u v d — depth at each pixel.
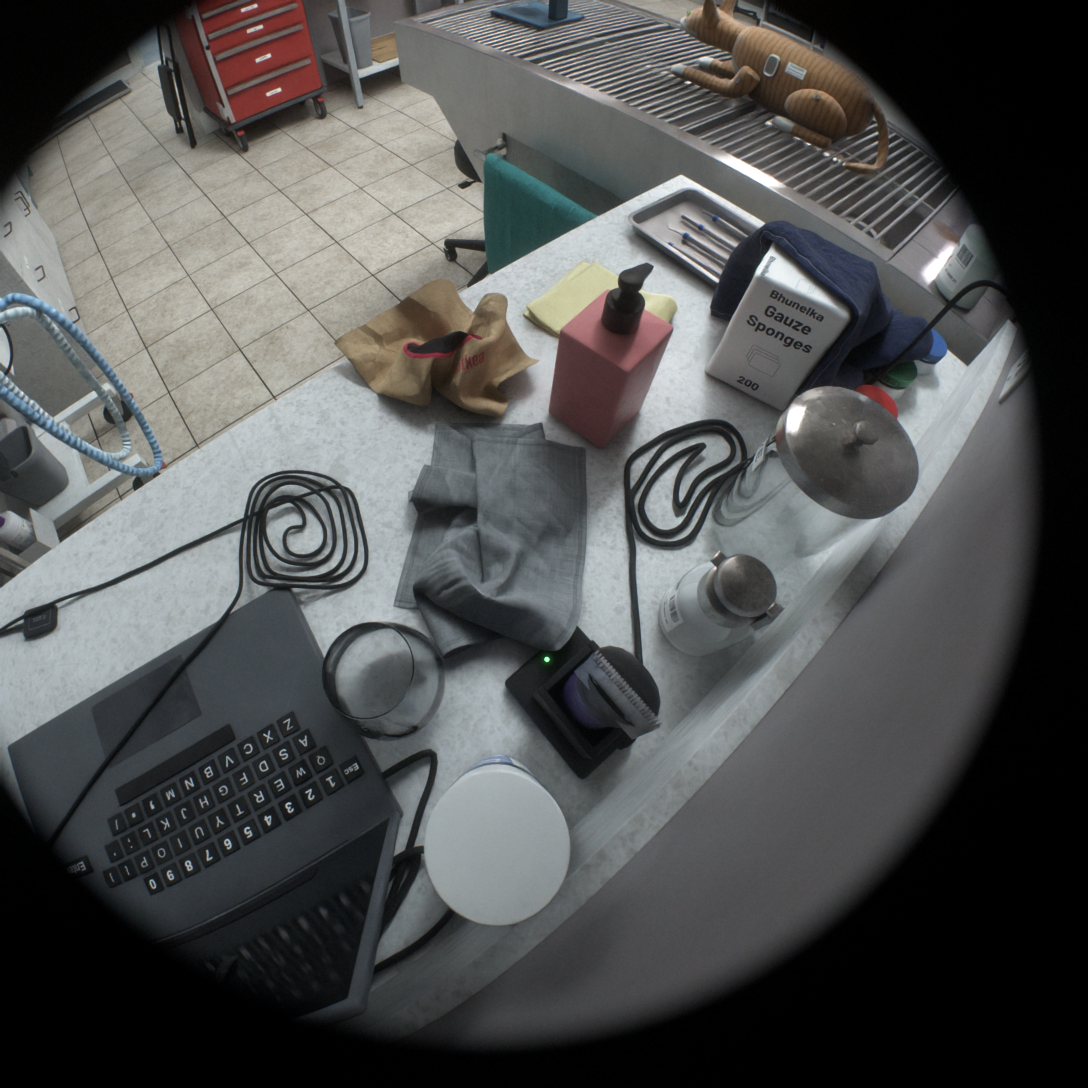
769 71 0.787
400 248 2.083
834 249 0.451
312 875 0.309
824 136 0.780
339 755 0.383
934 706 0.162
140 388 1.775
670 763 0.323
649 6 3.752
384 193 2.293
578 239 0.694
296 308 1.933
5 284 1.294
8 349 1.047
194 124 2.846
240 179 2.443
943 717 0.151
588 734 0.387
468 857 0.188
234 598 0.447
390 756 0.396
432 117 2.662
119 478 1.404
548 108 0.973
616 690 0.240
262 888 0.337
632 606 0.443
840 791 0.172
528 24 1.096
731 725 0.309
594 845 0.291
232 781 0.374
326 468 0.528
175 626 0.451
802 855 0.156
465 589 0.411
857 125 0.742
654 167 0.870
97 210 2.430
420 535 0.486
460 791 0.200
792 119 0.829
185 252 2.161
